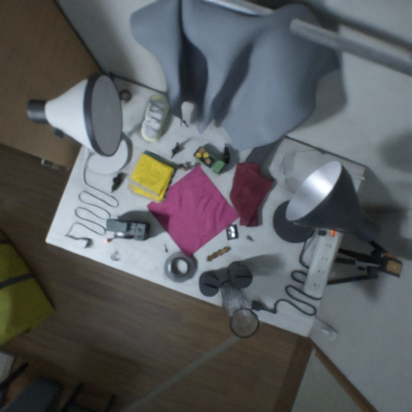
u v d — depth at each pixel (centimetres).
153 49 34.9
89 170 70.1
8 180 141.9
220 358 138.7
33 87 49.8
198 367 138.2
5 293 114.6
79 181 70.0
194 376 138.2
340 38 28.6
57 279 139.8
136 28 33.0
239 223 69.6
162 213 69.7
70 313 139.1
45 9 45.9
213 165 68.0
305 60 33.1
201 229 69.6
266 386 138.3
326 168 43.2
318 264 66.6
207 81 45.0
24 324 116.7
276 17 27.8
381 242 105.2
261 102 40.9
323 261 66.6
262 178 67.9
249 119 49.0
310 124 60.7
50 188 141.8
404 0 26.1
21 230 140.8
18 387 137.3
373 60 29.2
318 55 33.8
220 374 138.3
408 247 91.5
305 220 38.0
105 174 69.0
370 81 40.3
